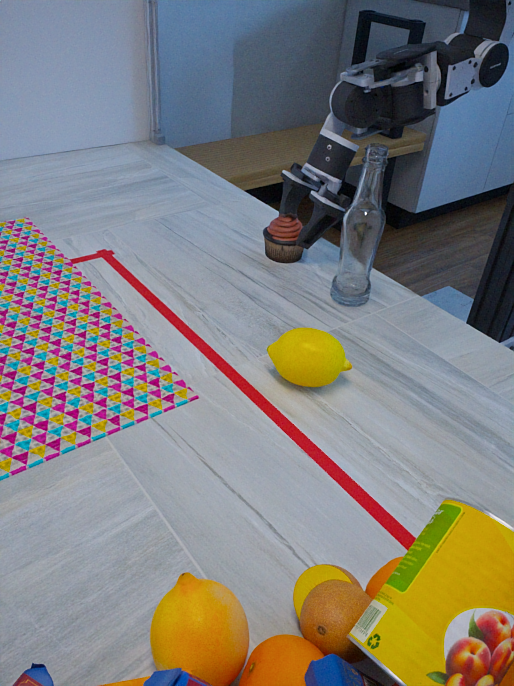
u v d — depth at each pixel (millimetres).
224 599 367
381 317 752
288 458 546
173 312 730
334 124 823
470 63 811
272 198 2803
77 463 525
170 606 362
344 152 789
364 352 689
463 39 853
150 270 810
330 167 795
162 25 2011
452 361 686
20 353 641
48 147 1140
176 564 451
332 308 762
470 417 609
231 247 882
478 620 309
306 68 2549
